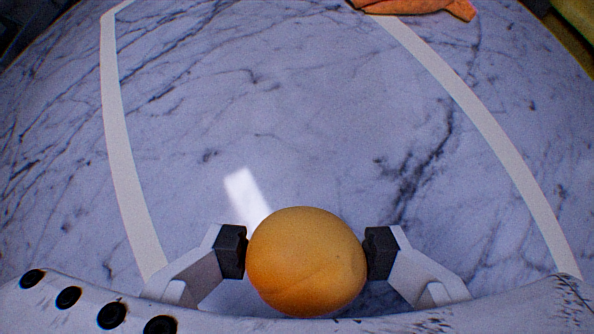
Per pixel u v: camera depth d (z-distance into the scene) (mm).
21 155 216
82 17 318
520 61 213
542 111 189
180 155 194
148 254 167
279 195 178
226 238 82
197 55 232
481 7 248
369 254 89
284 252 72
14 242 174
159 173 190
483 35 227
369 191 175
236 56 226
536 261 142
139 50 247
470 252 153
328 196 176
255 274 75
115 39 265
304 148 189
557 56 218
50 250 170
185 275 66
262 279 72
